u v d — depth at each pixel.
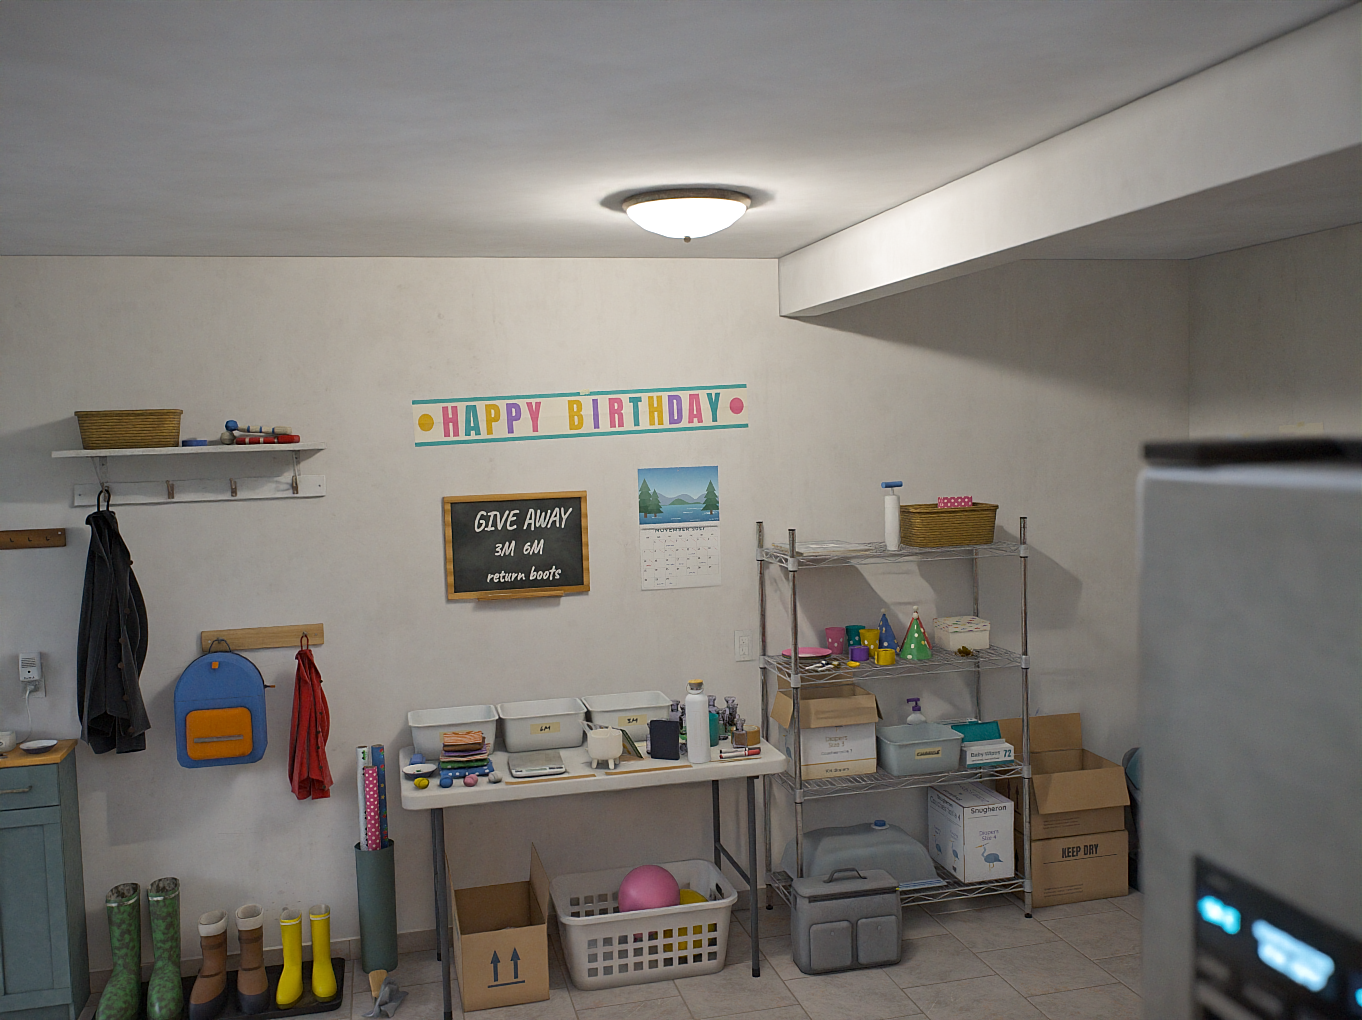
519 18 1.796
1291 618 0.924
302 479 4.127
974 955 4.157
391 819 4.279
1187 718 1.051
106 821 4.054
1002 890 4.720
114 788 4.054
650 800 4.502
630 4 1.751
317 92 2.150
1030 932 4.328
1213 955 1.026
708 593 4.510
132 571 4.005
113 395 3.985
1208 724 1.024
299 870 4.213
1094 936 4.279
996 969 4.047
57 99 2.144
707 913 4.029
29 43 1.841
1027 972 4.018
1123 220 2.508
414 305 4.198
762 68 2.086
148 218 3.311
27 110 2.209
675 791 4.523
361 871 4.127
